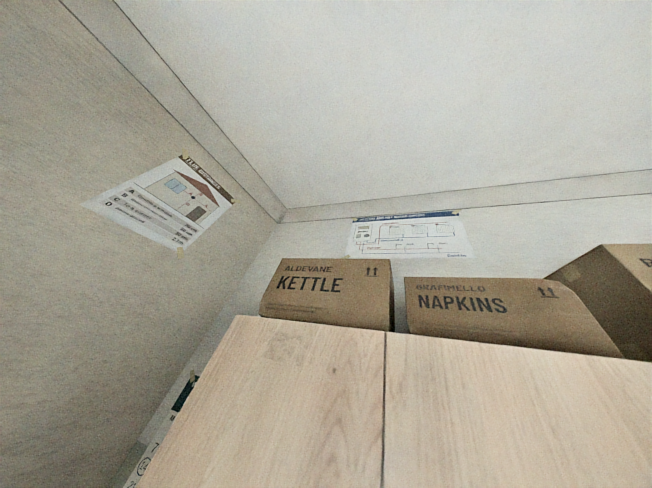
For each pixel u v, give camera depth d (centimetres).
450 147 74.1
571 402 23.7
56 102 47.5
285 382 33.5
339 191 102.9
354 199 106.5
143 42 59.0
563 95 56.3
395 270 76.1
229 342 42.0
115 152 56.7
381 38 51.5
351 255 88.1
